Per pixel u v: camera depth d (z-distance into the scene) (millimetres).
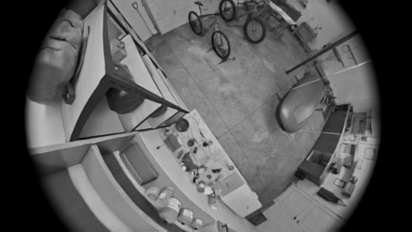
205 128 1036
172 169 842
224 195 1004
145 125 897
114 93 350
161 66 1972
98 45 150
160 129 1176
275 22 2048
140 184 381
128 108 477
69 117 143
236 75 1966
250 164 1911
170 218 276
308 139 1924
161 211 297
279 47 2003
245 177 1902
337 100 1674
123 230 132
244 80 1963
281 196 1763
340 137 1050
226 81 1961
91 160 167
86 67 148
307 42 1795
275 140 1926
